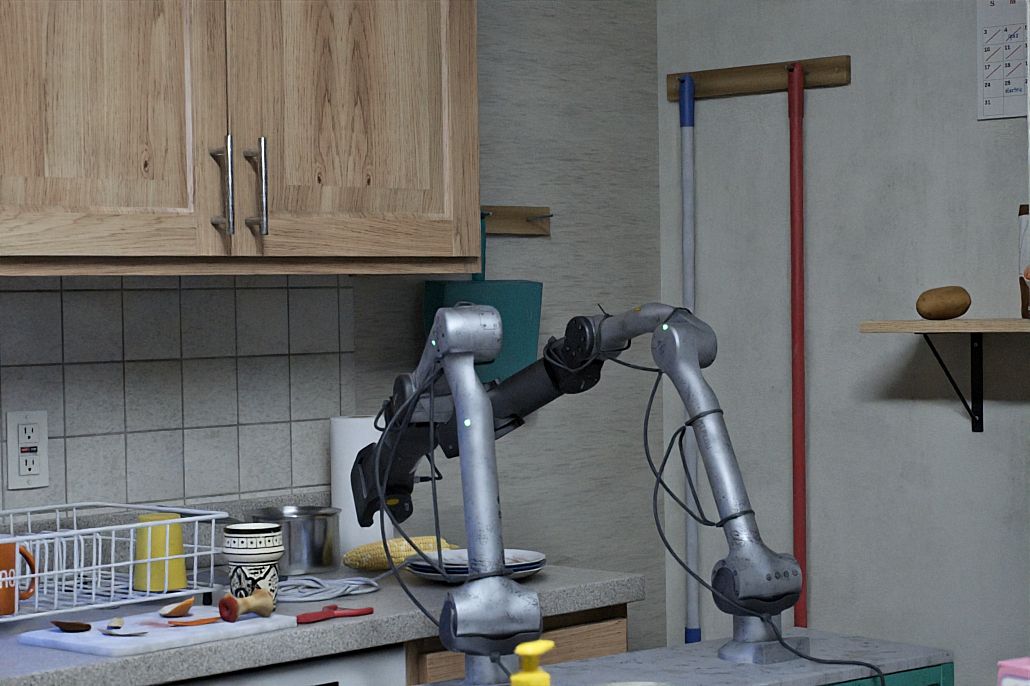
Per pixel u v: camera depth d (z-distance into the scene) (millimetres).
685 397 3003
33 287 3201
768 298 4053
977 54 3720
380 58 3259
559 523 4027
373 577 3253
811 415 3994
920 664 2904
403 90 3294
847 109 3917
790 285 4017
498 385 3308
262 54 3104
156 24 2961
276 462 3537
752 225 4074
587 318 3209
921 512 3835
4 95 2789
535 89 3973
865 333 3905
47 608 2849
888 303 3869
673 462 4226
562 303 4030
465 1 3386
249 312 3495
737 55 4085
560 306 4026
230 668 2666
